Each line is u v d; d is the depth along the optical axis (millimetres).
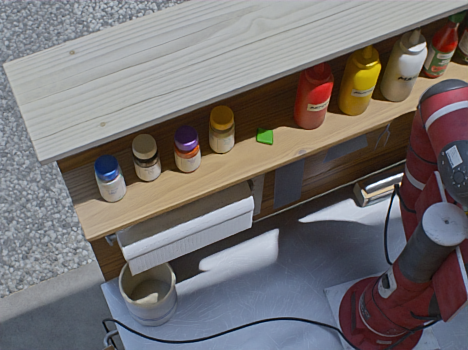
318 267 1977
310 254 1992
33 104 1153
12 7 3442
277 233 2016
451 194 1269
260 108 1459
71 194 1374
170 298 1792
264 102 1465
